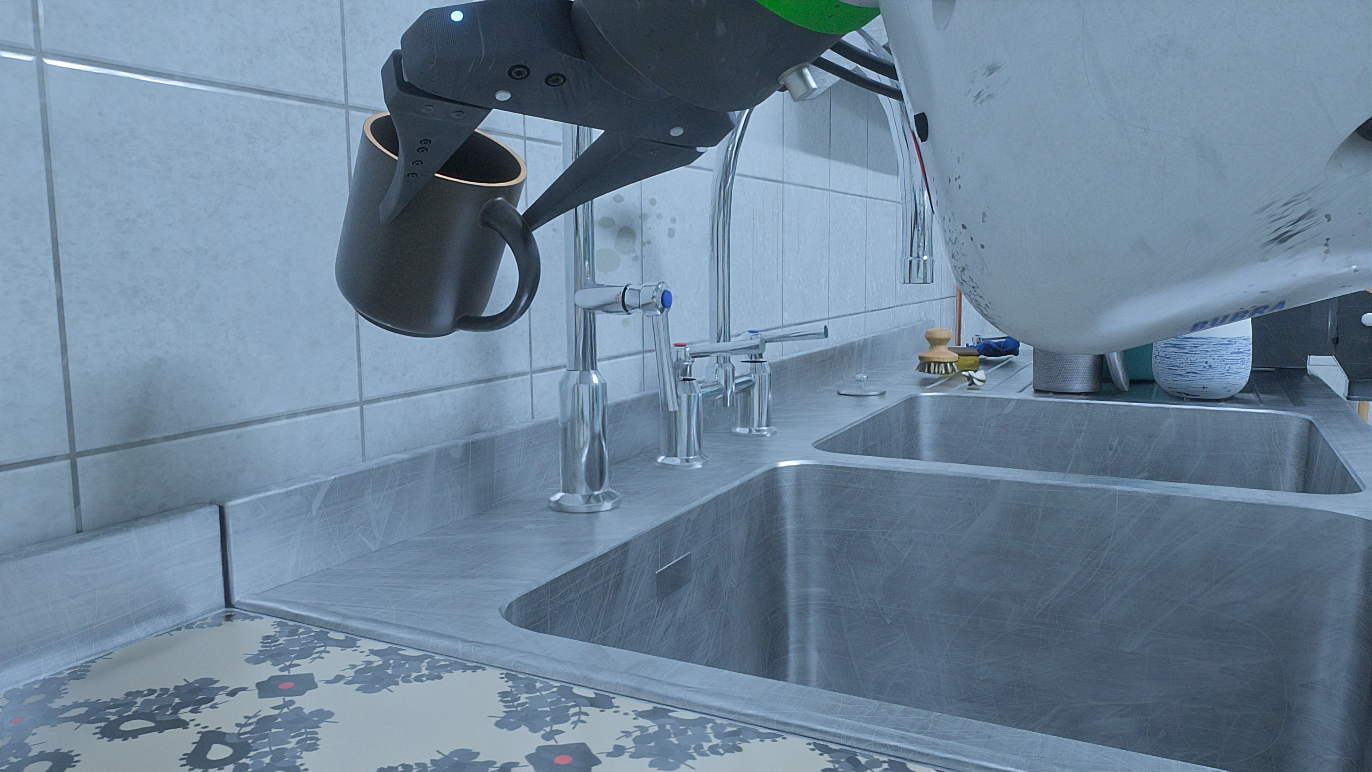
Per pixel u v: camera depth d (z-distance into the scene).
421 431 0.740
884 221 1.822
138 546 0.525
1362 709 0.748
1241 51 0.165
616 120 0.406
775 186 1.341
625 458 0.981
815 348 1.500
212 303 0.576
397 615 0.557
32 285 0.486
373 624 0.539
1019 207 0.189
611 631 0.692
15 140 0.476
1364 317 1.663
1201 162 0.172
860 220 1.691
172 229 0.551
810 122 1.449
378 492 0.680
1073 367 1.451
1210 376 1.358
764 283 1.323
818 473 0.970
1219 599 0.818
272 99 0.607
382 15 0.684
